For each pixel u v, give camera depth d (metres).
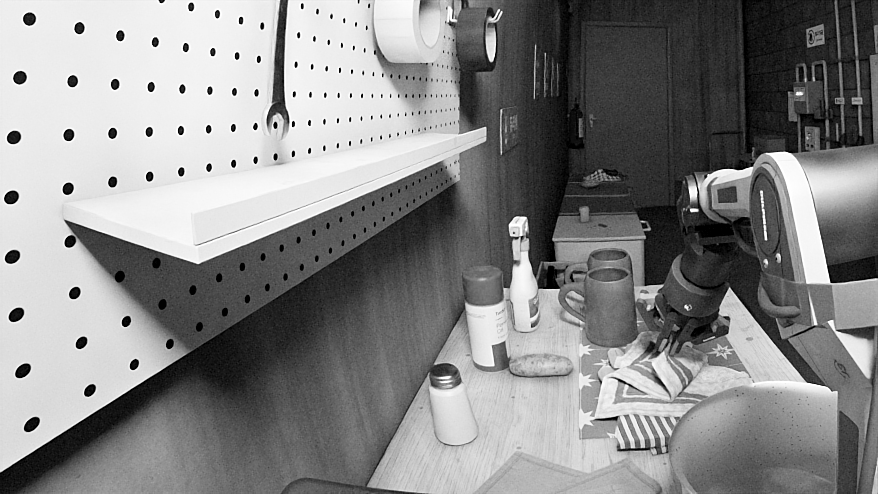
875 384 0.113
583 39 4.791
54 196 0.062
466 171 0.841
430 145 0.373
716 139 4.914
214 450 0.098
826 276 0.151
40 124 0.062
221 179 0.168
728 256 0.439
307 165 0.257
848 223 0.172
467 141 0.501
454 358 0.515
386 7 0.414
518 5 1.541
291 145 0.261
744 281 2.574
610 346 0.614
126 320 0.078
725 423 0.311
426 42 0.489
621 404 0.433
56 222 0.060
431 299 0.548
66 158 0.071
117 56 0.106
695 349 0.565
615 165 4.595
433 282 0.571
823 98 3.309
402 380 0.382
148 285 0.097
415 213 0.549
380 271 0.409
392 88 0.473
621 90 4.788
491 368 0.497
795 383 0.334
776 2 4.340
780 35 4.217
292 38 0.274
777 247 0.178
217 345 0.139
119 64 0.107
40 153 0.060
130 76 0.114
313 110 0.299
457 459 0.301
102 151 0.091
